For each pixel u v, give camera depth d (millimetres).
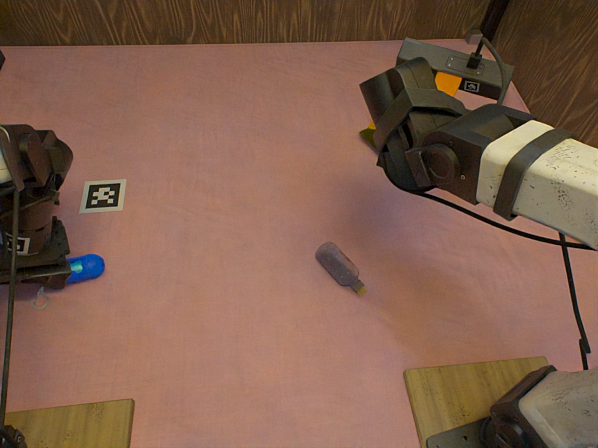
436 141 374
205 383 612
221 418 588
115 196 786
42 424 560
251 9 999
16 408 583
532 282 731
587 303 714
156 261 716
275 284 704
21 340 633
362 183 834
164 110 919
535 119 359
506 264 748
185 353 634
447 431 570
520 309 702
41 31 989
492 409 496
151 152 851
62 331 643
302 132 904
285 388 613
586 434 399
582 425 398
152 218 764
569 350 667
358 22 1055
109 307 668
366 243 757
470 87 488
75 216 758
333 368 633
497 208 349
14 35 991
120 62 1001
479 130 358
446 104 404
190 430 578
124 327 651
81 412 570
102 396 596
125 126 887
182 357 631
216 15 1002
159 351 634
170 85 965
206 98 948
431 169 386
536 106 952
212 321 663
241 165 844
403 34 1096
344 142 894
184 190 802
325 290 702
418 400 600
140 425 578
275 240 751
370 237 765
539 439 444
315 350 646
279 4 997
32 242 558
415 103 390
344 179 838
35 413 567
